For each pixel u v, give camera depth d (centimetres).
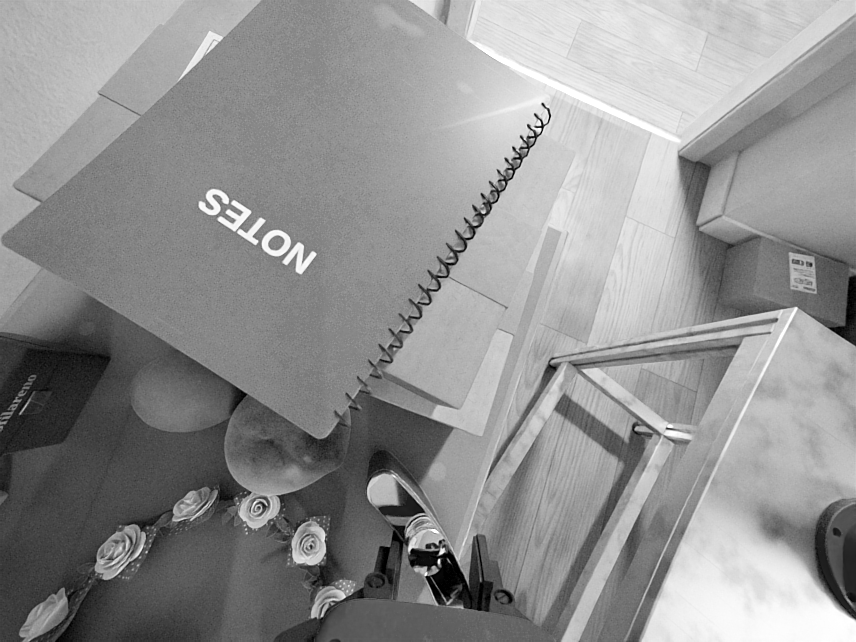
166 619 27.9
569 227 130.3
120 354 30.9
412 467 32.1
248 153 18.3
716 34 157.3
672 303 129.6
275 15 20.1
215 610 28.3
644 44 151.6
